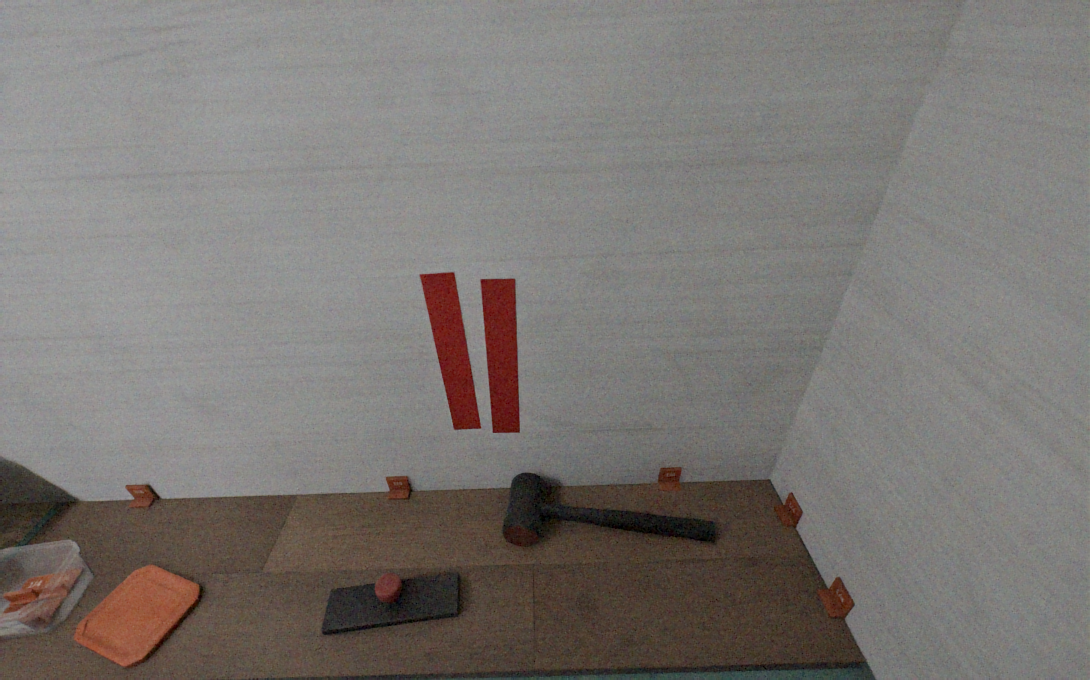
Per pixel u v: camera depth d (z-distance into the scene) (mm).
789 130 532
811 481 756
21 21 466
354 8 462
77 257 613
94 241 600
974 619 476
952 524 498
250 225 590
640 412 786
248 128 525
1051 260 394
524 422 797
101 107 511
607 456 849
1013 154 422
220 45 479
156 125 522
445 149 540
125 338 688
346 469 862
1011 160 424
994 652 456
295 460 846
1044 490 406
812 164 554
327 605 702
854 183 568
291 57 486
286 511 864
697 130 531
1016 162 420
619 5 463
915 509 547
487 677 637
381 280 637
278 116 518
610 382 747
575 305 663
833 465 697
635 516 786
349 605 700
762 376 743
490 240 605
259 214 582
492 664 647
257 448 827
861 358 629
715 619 685
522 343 701
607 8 465
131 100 507
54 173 551
